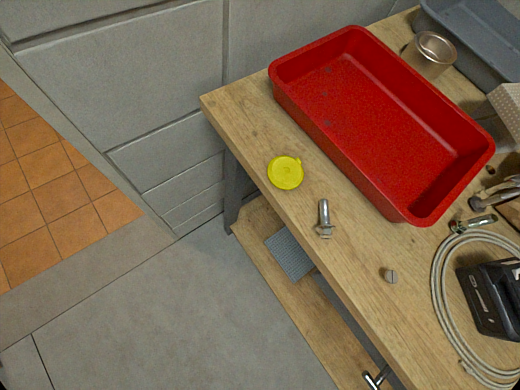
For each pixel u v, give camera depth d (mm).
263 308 1075
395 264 303
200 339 996
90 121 339
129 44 287
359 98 400
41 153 1197
